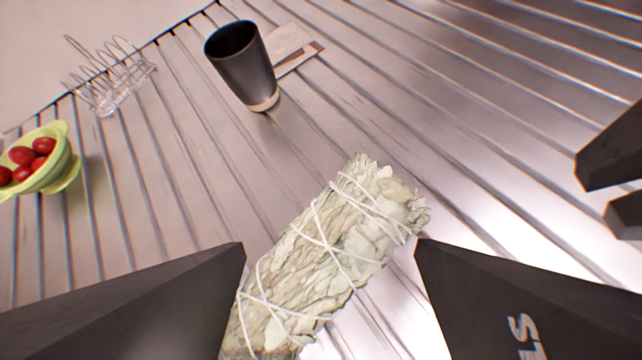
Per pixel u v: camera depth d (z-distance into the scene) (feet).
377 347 0.755
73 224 1.280
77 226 1.267
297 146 1.170
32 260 1.235
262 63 1.106
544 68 1.056
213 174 1.210
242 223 1.053
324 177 1.062
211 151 1.282
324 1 1.653
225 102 1.491
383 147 1.091
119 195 1.351
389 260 0.893
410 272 0.825
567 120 0.927
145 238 1.135
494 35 1.189
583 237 0.758
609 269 0.711
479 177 0.914
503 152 0.941
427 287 0.320
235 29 1.143
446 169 0.952
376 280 0.838
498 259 0.232
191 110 1.469
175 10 1.940
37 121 1.838
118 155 1.441
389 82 1.211
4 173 1.289
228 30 1.141
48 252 1.234
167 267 0.234
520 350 0.164
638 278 0.688
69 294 0.172
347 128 1.146
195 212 1.135
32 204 1.425
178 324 0.206
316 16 1.598
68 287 1.116
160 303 0.185
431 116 1.071
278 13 1.719
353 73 1.294
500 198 0.888
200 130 1.373
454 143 0.991
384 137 1.079
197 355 0.233
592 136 0.882
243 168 1.184
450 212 0.881
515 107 0.999
